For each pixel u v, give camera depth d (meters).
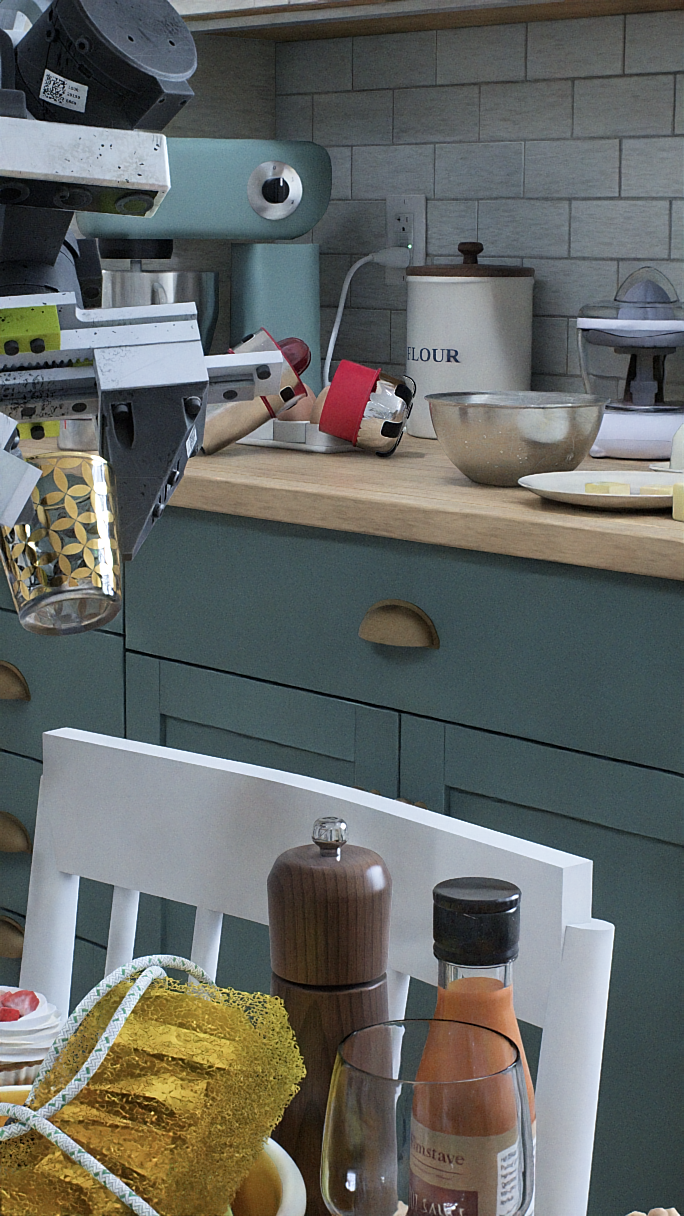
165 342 0.887
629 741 1.917
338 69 2.956
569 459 2.162
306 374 2.768
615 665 1.919
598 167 2.655
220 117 2.994
